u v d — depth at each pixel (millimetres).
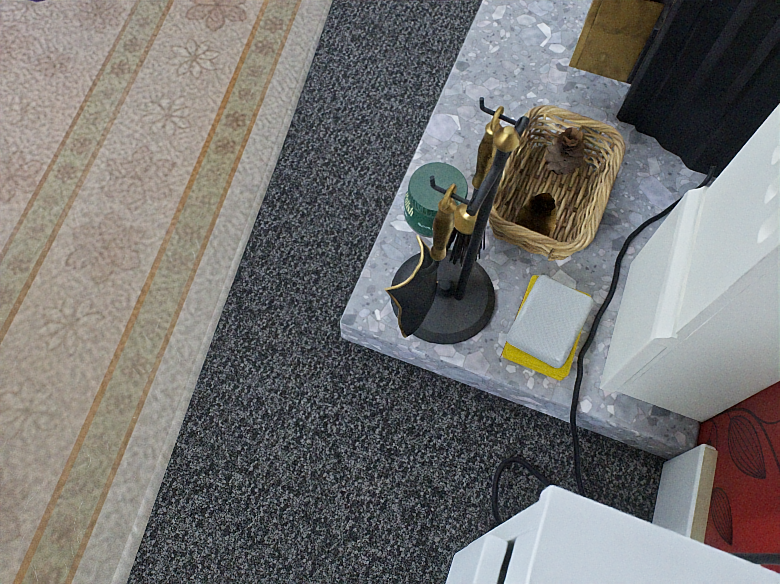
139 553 684
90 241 824
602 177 787
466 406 758
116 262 813
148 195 854
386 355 780
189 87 930
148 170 870
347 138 910
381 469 725
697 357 592
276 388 760
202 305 793
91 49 952
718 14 692
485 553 461
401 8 1014
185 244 826
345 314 747
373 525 701
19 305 786
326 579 678
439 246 566
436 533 700
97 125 898
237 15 989
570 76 902
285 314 799
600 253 789
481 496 717
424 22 1004
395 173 889
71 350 765
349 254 835
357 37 987
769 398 587
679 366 618
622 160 778
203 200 854
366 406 754
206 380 762
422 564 687
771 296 480
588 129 808
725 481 613
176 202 851
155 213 844
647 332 607
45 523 687
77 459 714
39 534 683
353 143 907
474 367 725
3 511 691
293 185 876
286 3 1002
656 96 808
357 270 826
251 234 843
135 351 766
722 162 813
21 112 902
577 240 732
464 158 841
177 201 852
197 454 727
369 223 855
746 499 565
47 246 820
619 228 804
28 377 750
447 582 609
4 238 822
